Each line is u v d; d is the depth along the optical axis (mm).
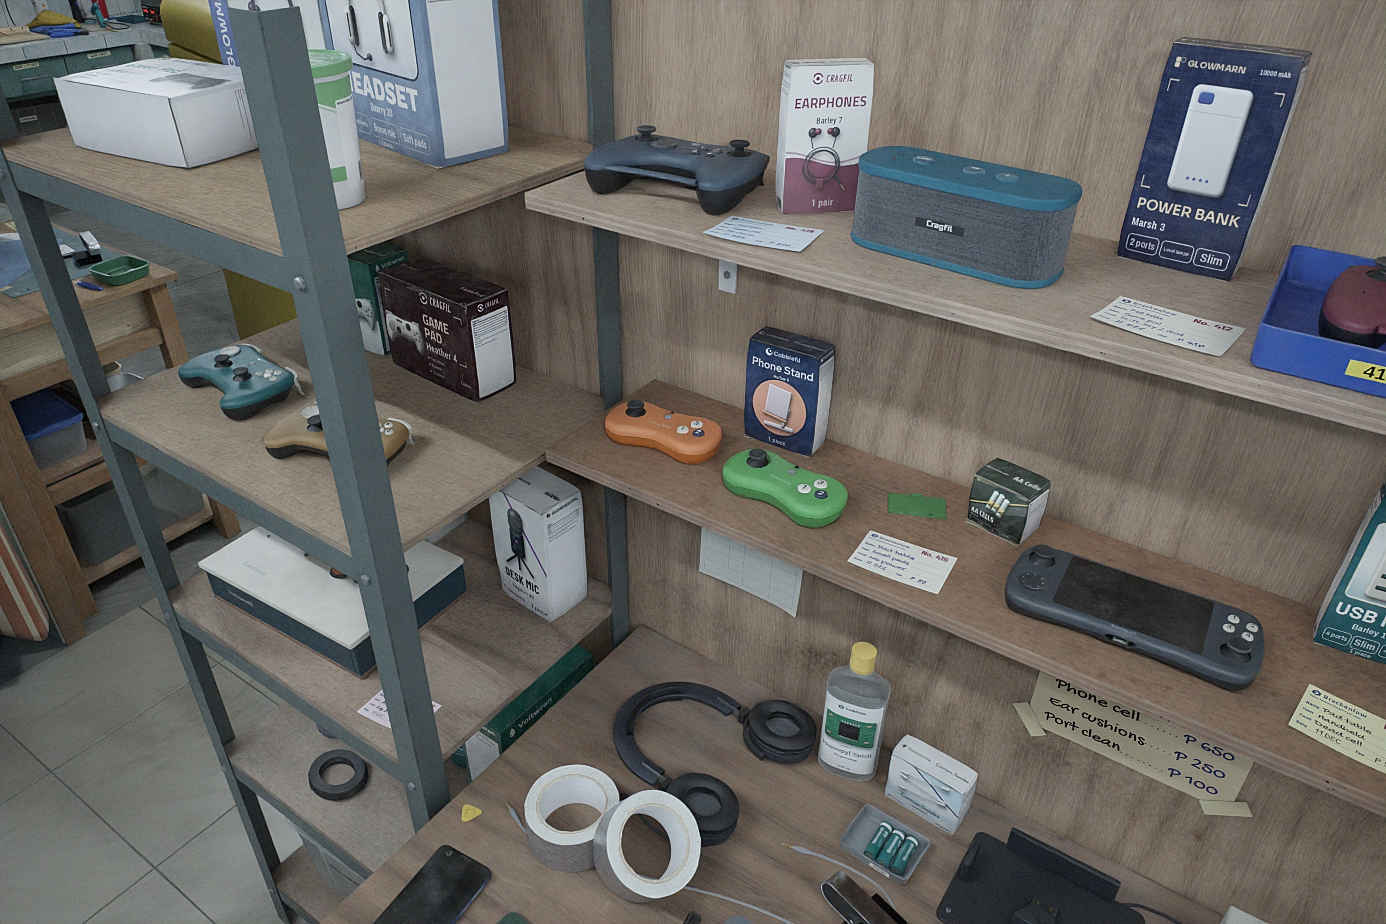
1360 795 682
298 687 1245
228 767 1570
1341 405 578
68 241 2556
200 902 1851
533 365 1304
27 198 1089
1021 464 947
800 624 1230
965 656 1097
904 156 763
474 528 1532
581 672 1441
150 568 1350
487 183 943
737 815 1102
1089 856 1108
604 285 1119
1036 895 1061
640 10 965
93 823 1995
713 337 1100
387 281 1233
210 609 1367
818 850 1111
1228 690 758
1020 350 895
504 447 1137
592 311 1194
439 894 1049
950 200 716
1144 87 741
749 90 935
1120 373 851
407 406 1215
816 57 881
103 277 2311
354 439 882
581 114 1066
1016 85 794
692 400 1135
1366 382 578
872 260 757
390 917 1026
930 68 827
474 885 1059
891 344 971
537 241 1194
